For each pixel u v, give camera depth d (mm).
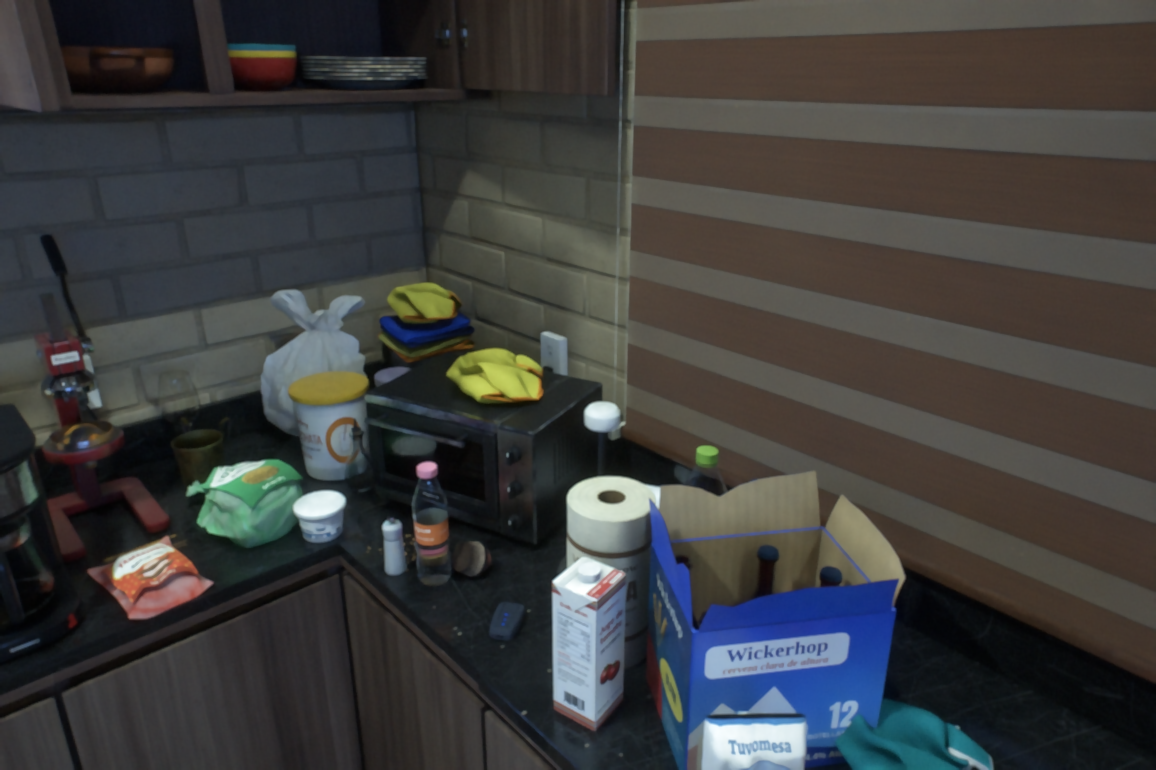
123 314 1794
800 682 1021
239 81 1602
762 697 1020
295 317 1937
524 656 1276
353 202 2073
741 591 1200
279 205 1953
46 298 1452
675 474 1680
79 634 1335
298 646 1585
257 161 1891
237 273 1929
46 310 1457
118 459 1849
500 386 1555
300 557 1532
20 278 1651
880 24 1107
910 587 1324
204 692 1478
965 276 1104
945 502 1209
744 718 965
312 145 1961
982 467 1153
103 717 1367
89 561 1526
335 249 2076
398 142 2108
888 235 1171
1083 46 944
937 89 1072
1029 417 1088
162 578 1400
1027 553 1137
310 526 1557
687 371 1538
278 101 1532
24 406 1718
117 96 1362
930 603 1304
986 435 1137
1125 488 1025
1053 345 1044
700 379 1518
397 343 1960
